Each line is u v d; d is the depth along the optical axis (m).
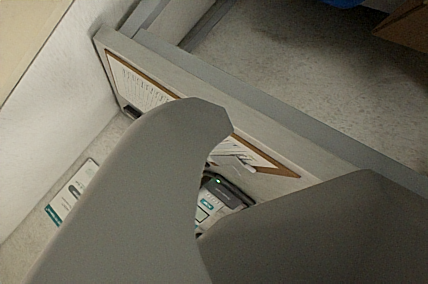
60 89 0.358
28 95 0.305
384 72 0.483
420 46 0.347
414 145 0.455
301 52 0.553
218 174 0.438
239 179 0.362
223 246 0.072
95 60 0.374
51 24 0.241
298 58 0.555
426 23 0.321
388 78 0.479
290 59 0.562
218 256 0.072
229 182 0.430
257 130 0.196
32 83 0.292
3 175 0.444
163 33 0.524
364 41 0.502
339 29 0.523
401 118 0.466
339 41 0.521
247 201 0.416
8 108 0.293
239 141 0.219
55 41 0.265
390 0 0.443
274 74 0.575
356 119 0.497
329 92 0.522
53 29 0.252
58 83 0.340
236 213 0.088
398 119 0.468
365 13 0.505
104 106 0.606
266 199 0.345
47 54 0.271
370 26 0.499
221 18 0.623
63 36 0.269
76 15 0.258
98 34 0.284
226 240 0.072
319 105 0.529
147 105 0.377
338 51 0.521
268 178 0.257
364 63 0.499
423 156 0.448
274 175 0.235
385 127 0.476
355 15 0.512
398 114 0.468
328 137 0.190
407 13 0.331
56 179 0.842
